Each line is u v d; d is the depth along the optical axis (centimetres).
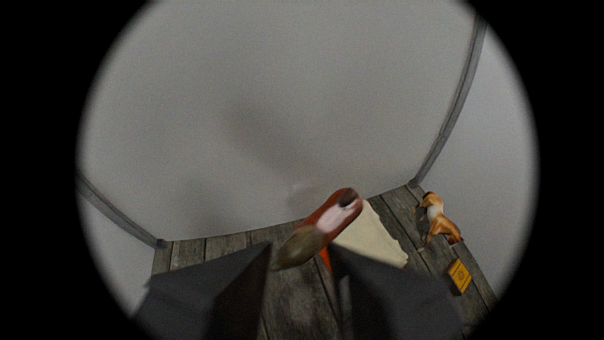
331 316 22.6
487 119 19.8
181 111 14.3
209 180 23.3
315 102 20.1
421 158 42.5
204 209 27.9
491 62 12.6
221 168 22.6
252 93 16.6
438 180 41.5
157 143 15.2
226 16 9.1
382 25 13.3
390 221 40.7
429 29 13.5
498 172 19.0
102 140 9.3
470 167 28.2
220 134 18.7
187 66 11.2
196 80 12.8
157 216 24.3
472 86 21.1
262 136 21.3
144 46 6.7
